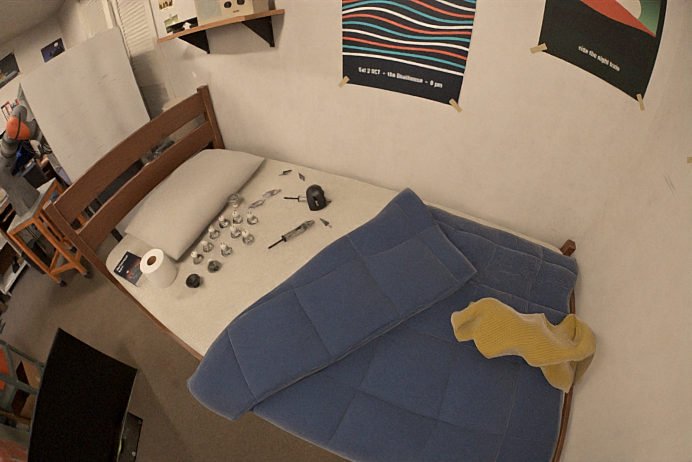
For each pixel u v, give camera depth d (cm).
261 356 61.0
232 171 104.6
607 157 55.7
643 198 42.8
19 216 89.2
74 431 49.8
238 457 83.2
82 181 71.2
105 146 102.4
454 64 65.9
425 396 55.8
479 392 53.9
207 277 82.5
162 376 105.4
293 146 122.7
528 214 90.1
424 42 64.9
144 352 112.8
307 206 102.7
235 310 74.8
